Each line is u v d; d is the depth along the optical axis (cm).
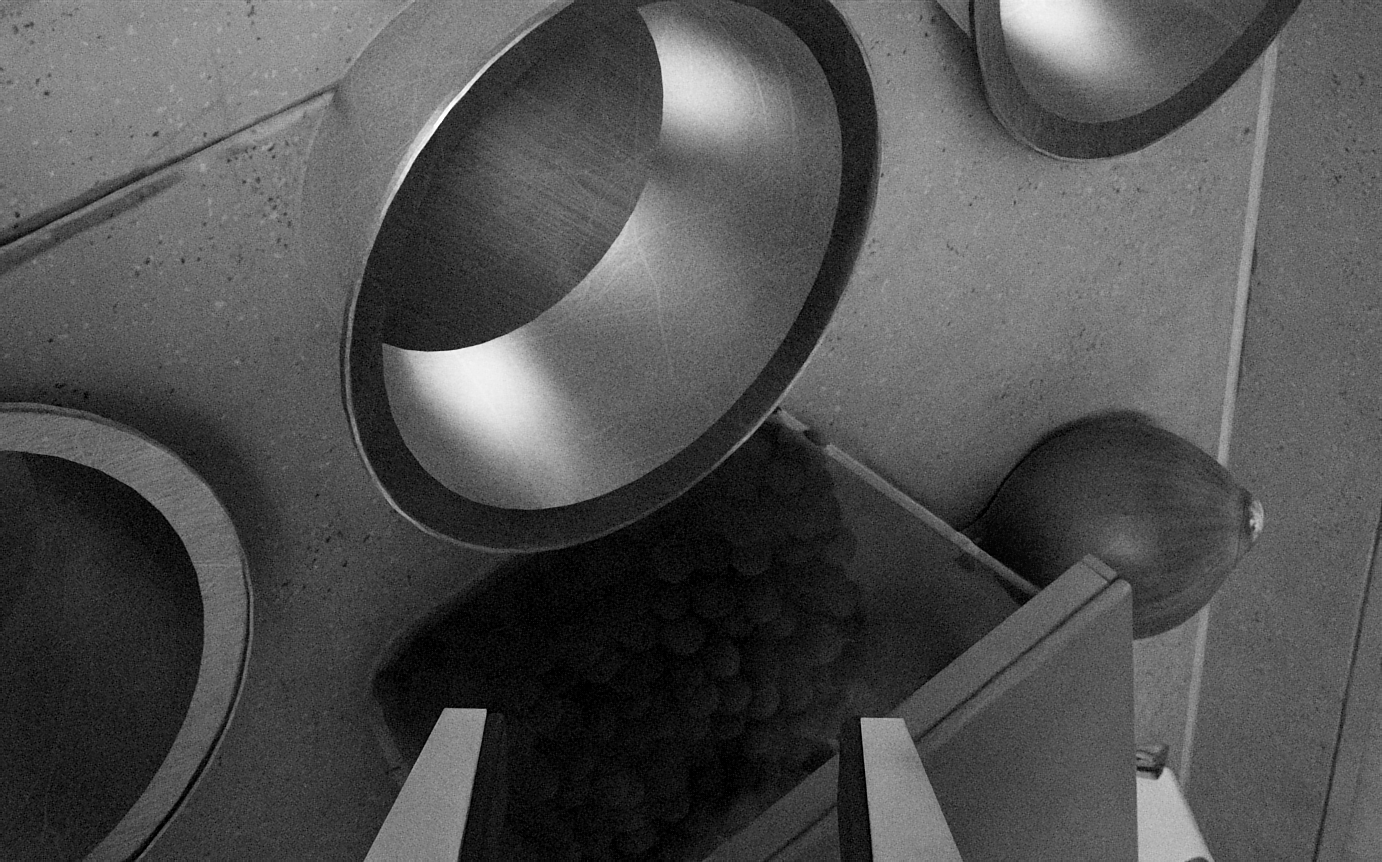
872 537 68.5
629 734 59.1
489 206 50.5
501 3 44.6
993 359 67.7
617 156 52.3
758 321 52.0
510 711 56.1
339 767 57.7
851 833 20.8
